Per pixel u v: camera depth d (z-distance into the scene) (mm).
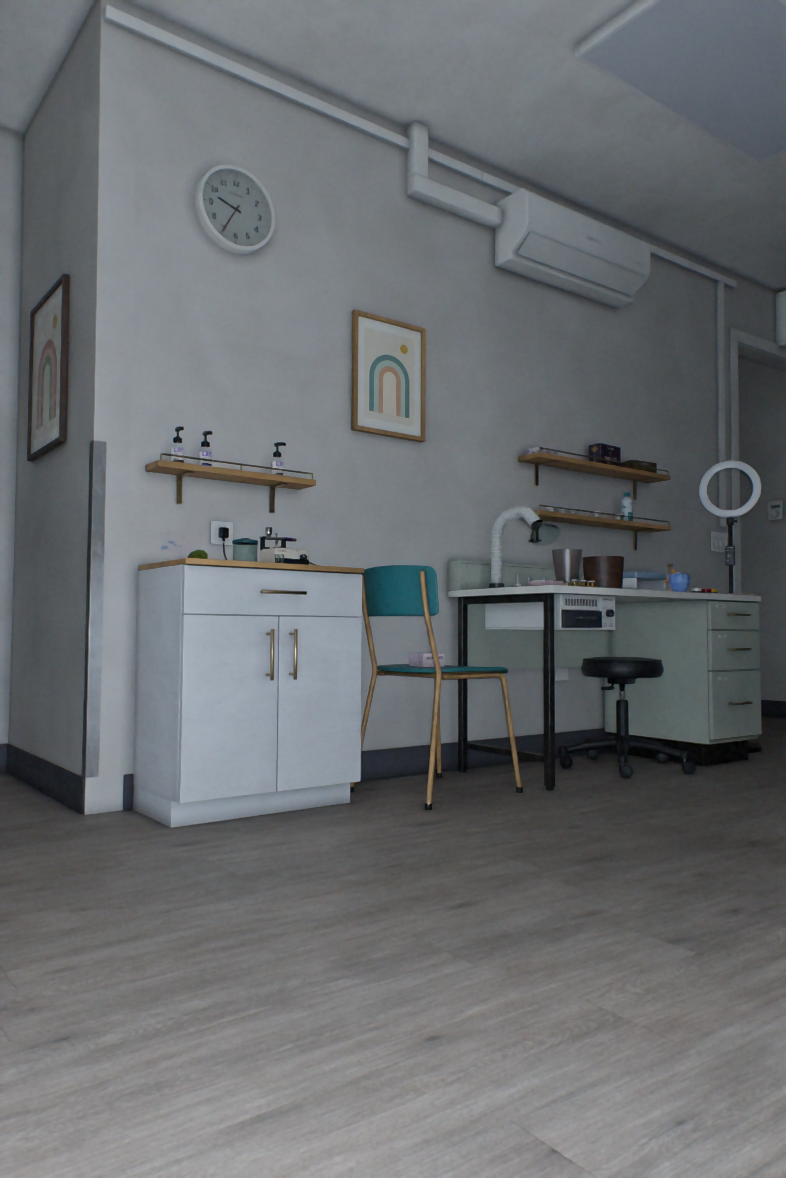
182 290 2984
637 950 1587
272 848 2307
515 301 3959
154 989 1405
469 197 3730
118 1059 1179
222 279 3077
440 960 1531
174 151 2988
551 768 3174
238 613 2630
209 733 2558
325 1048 1210
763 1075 1149
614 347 4372
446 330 3701
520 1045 1222
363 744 3359
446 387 3689
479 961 1528
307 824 2592
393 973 1472
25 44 3131
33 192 3524
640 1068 1162
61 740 2952
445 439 3674
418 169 3564
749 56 3110
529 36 3066
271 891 1928
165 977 1453
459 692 3591
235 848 2306
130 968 1492
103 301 2818
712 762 3817
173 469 2837
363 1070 1150
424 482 3595
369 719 3381
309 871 2088
